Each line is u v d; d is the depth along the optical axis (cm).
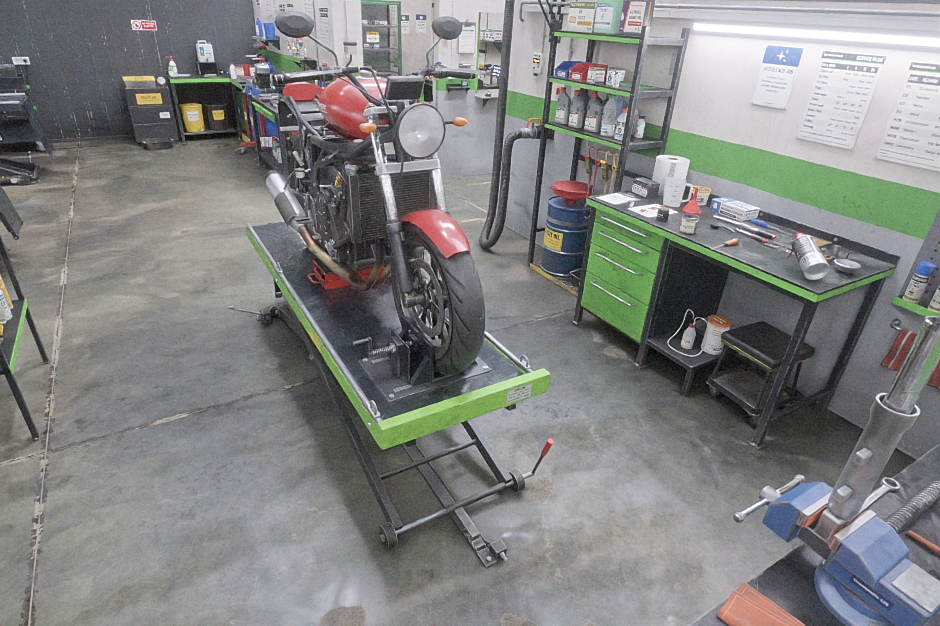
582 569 207.9
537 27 439.3
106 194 572.3
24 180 585.6
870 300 267.1
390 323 244.9
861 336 279.8
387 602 192.7
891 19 238.2
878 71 248.4
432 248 181.5
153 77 759.6
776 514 108.6
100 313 358.0
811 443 277.1
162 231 488.4
